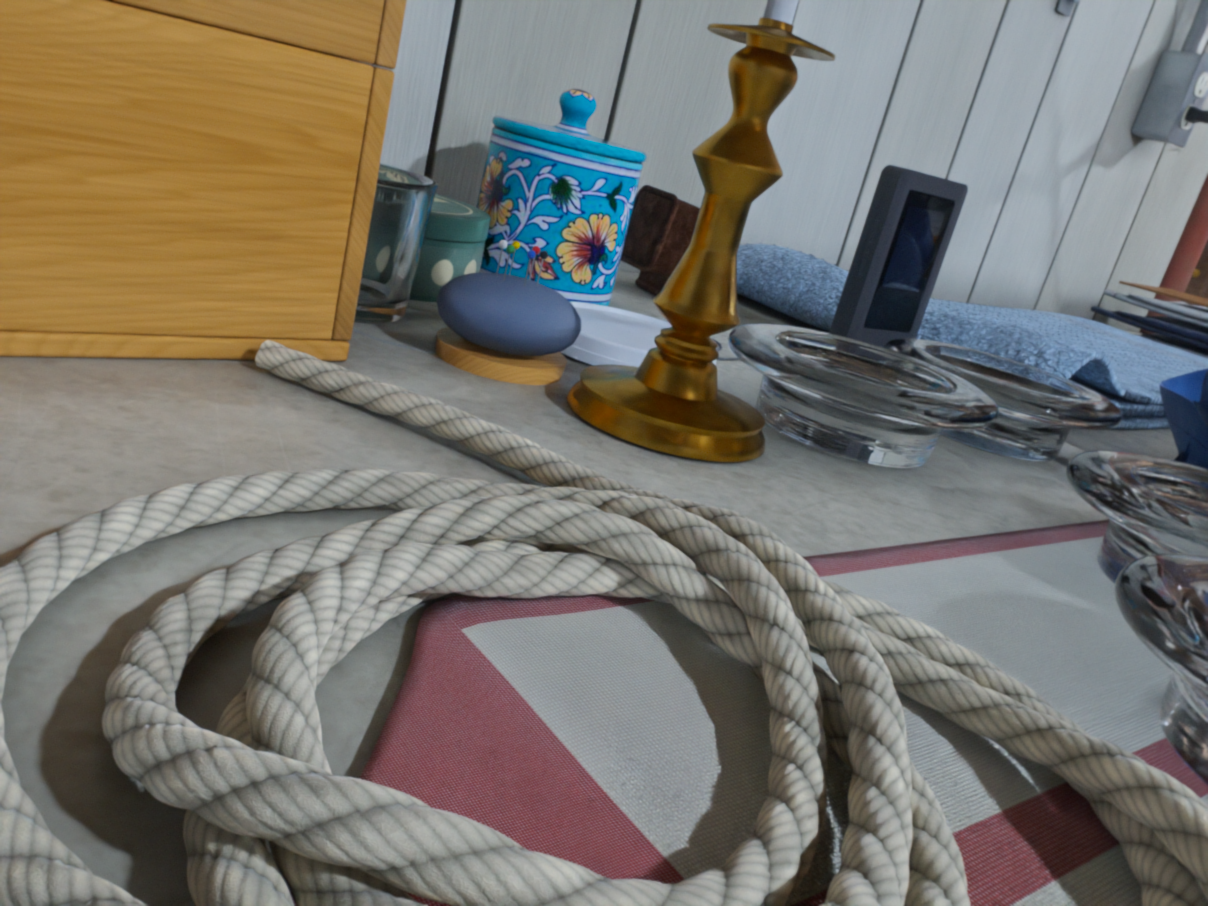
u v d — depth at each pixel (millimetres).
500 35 688
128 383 331
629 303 699
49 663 187
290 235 372
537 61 713
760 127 389
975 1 979
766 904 158
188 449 293
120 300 342
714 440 399
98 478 262
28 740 167
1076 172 1225
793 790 183
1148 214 1387
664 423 394
